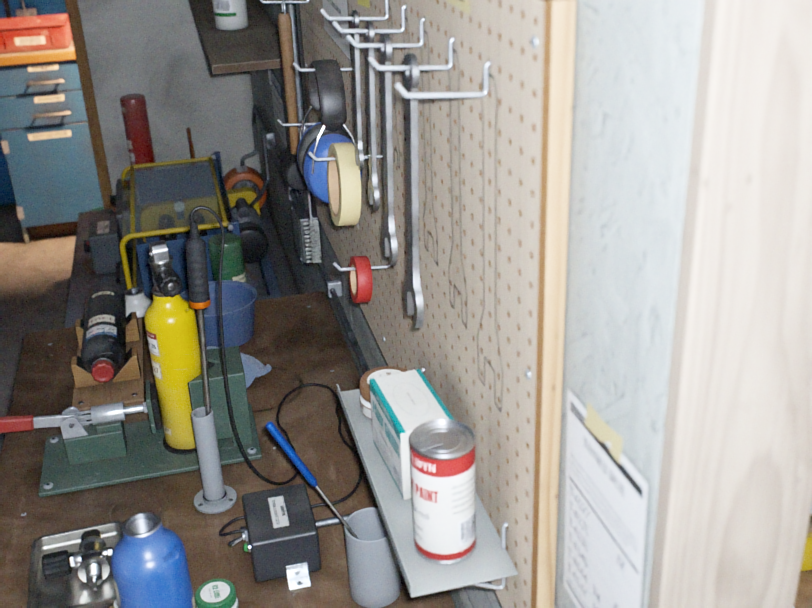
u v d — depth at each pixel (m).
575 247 0.744
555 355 0.795
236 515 1.533
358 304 1.809
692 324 0.588
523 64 0.723
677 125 0.567
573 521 0.830
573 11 0.677
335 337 2.040
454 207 0.967
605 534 0.763
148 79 3.372
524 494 0.875
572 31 0.683
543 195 0.730
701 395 0.613
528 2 0.696
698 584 0.685
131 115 3.236
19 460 1.688
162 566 1.069
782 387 0.627
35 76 4.544
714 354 0.602
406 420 1.012
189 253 1.373
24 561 1.456
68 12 3.221
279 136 2.760
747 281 0.584
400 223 1.224
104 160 3.452
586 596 0.825
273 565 1.382
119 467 1.645
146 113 3.267
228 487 1.589
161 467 1.640
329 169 1.271
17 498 1.593
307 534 1.375
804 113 0.545
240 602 1.363
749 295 0.589
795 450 0.653
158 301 1.573
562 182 0.730
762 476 0.656
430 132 1.014
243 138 3.540
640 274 0.642
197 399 1.624
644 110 0.604
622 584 0.743
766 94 0.534
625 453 0.708
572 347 0.780
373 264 1.451
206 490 1.543
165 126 3.454
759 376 0.618
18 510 1.565
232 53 2.190
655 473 0.663
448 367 1.086
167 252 1.546
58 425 1.636
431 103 0.995
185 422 1.650
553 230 0.746
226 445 1.691
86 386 1.875
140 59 3.338
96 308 1.962
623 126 0.635
